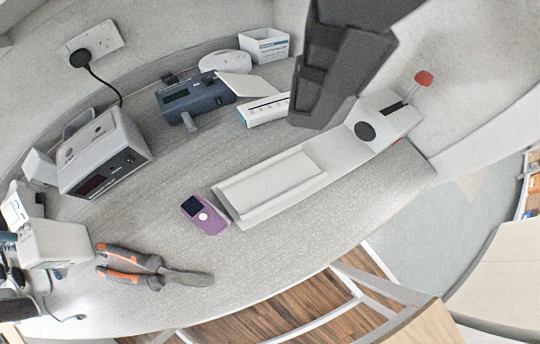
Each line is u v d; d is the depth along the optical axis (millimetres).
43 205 225
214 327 785
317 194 251
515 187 1139
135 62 289
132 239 220
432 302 193
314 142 274
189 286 196
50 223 145
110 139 205
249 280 204
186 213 208
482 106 143
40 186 247
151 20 216
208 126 298
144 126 302
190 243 222
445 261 920
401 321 197
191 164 269
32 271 156
